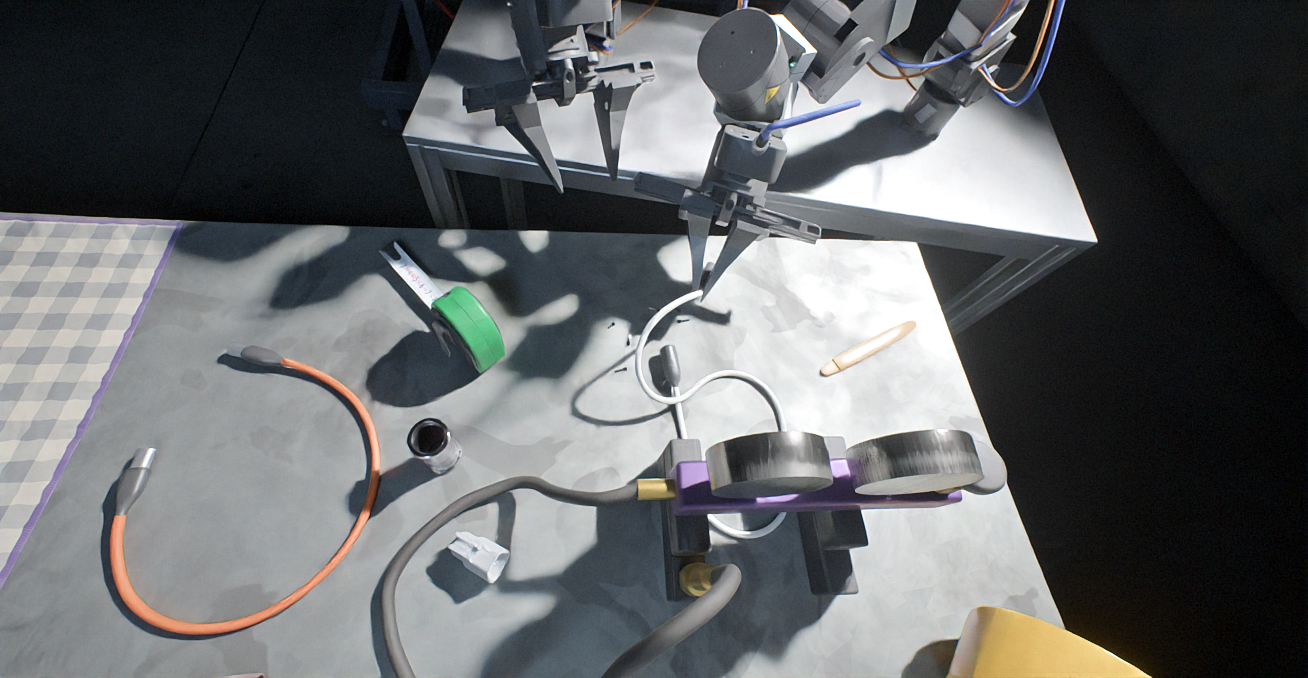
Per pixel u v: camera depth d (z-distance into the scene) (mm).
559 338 484
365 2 2089
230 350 436
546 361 472
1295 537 1418
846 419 474
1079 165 2041
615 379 471
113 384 427
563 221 1674
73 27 1852
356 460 416
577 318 496
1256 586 1348
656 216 1721
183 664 348
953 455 279
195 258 486
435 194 754
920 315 536
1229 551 1382
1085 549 1345
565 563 396
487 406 447
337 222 1589
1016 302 1699
